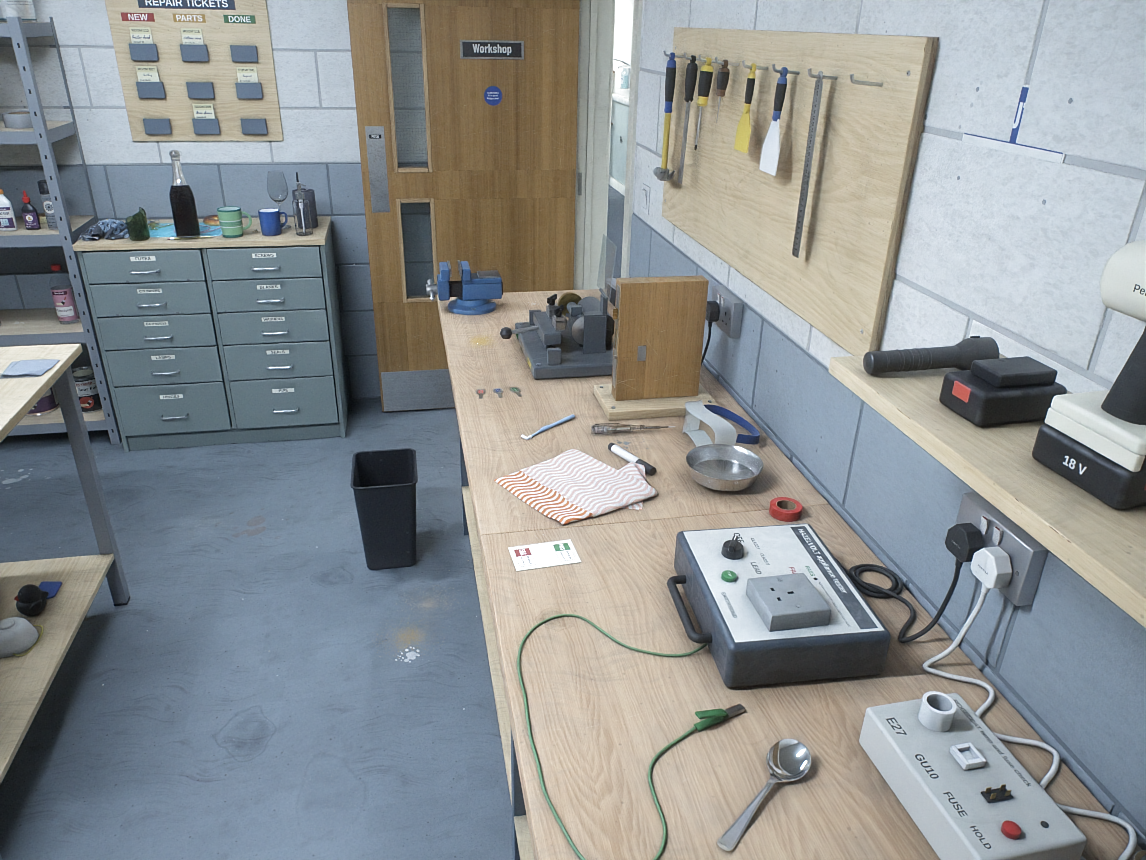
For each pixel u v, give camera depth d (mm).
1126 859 914
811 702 1124
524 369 2171
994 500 807
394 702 2339
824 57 1482
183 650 2512
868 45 1343
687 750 1046
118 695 2341
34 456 3577
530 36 3442
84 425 2448
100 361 3523
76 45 3325
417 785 2089
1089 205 966
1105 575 681
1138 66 891
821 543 1335
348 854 1913
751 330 1943
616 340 1898
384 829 1974
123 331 3392
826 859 913
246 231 3474
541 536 1472
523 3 3384
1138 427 753
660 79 2481
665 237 2542
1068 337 1010
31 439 3717
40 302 3708
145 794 2048
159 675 2415
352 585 2815
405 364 3949
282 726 2252
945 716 991
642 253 2785
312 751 2178
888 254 1334
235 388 3583
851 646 1136
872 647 1142
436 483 3442
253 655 2498
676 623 1266
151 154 3540
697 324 1904
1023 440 890
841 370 1077
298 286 3449
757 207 1802
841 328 1487
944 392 958
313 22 3445
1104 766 1000
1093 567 693
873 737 1025
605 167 3783
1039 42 1029
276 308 3470
